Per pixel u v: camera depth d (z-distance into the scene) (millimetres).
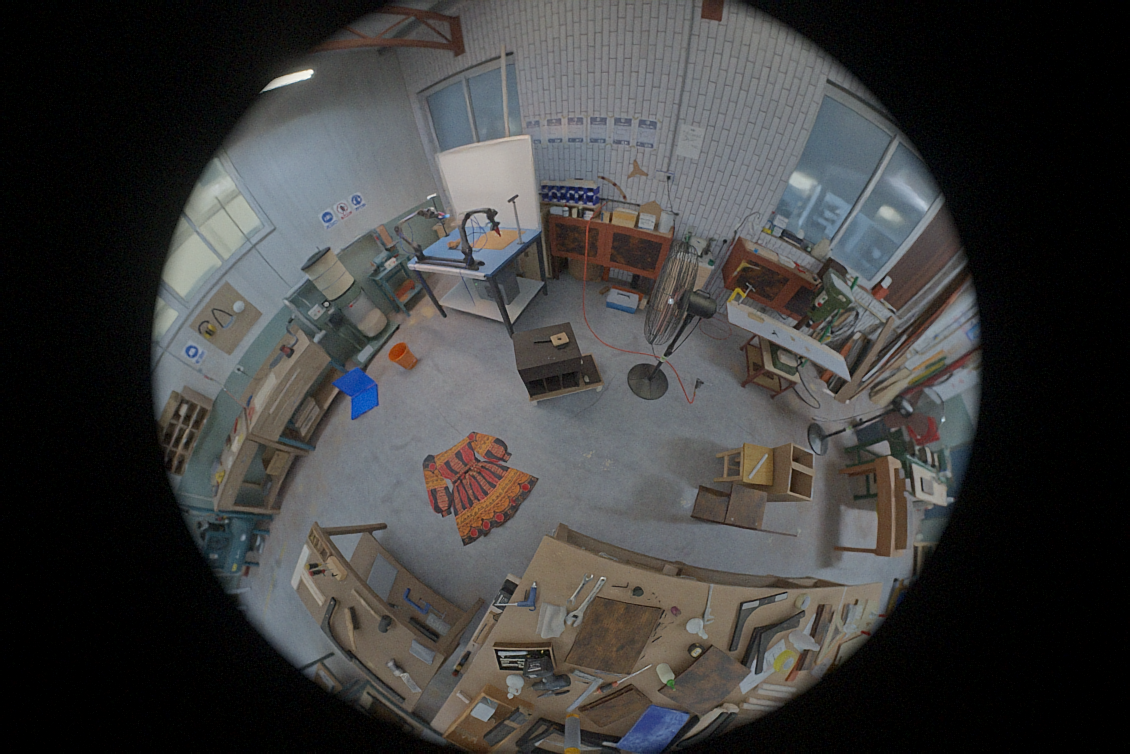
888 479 593
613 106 1090
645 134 1229
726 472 1327
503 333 2350
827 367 1223
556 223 2067
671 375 2006
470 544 1235
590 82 935
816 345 1340
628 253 2050
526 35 573
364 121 968
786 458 1039
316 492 1266
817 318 1094
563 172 1837
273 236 854
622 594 610
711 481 1437
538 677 321
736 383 1921
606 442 1687
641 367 2029
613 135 1335
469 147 1273
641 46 540
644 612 539
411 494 1417
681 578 629
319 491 1280
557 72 896
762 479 1052
